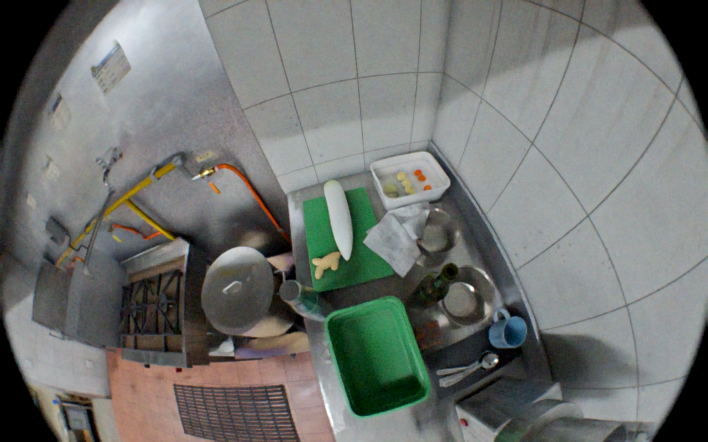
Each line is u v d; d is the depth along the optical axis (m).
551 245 0.340
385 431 0.390
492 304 0.479
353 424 0.409
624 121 0.094
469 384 0.427
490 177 0.515
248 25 0.297
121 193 0.485
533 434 0.134
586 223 0.233
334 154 0.743
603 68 0.086
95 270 0.522
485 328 0.503
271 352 0.878
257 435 0.866
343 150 0.738
